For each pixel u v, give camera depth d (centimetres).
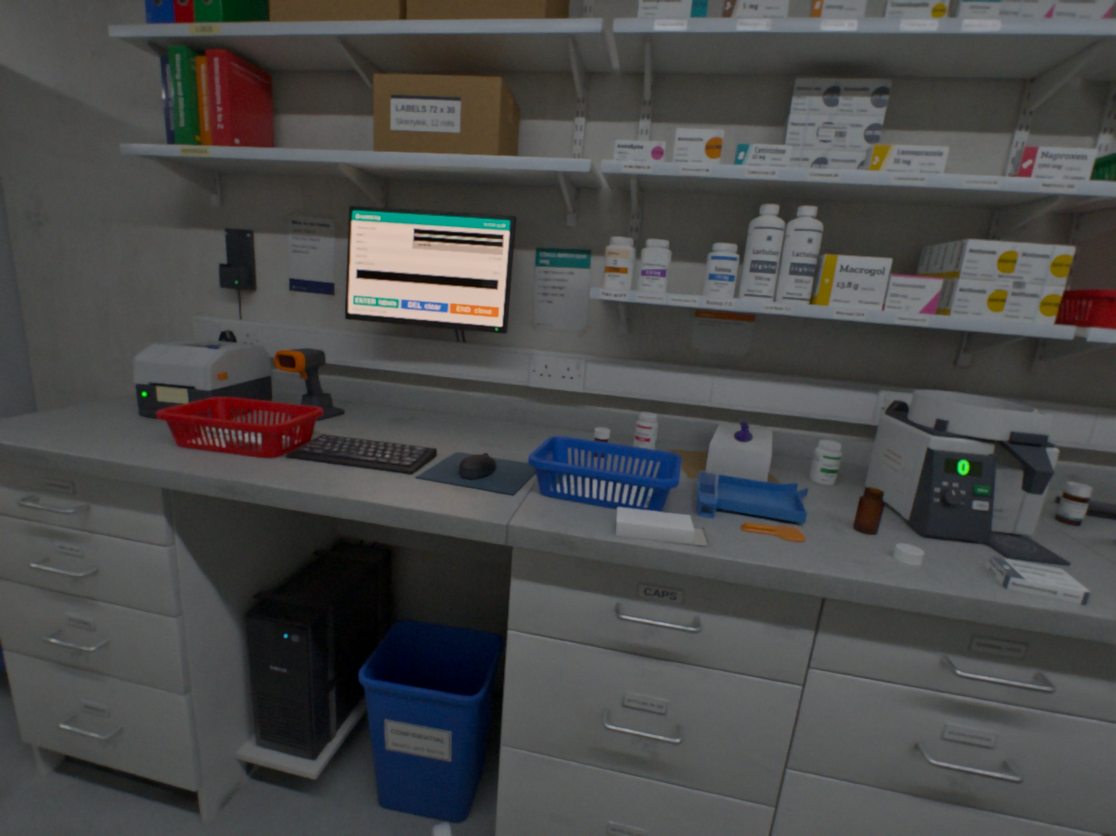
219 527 115.2
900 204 119.6
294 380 157.0
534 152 132.1
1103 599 74.4
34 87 154.6
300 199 146.5
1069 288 116.9
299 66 134.8
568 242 135.3
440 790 124.7
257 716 127.7
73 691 117.7
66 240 164.0
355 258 130.8
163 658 109.9
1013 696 78.0
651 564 80.5
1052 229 115.1
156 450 102.9
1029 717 78.2
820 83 110.4
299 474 96.8
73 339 171.8
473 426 138.7
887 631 79.5
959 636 77.6
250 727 132.6
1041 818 81.3
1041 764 79.4
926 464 91.5
